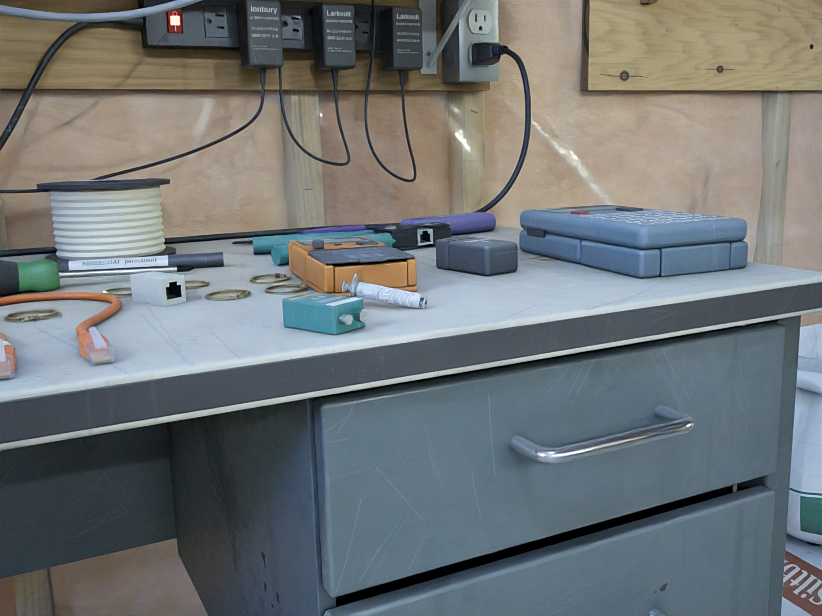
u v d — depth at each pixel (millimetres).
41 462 888
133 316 540
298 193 1045
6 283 621
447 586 527
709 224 641
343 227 975
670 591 619
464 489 518
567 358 547
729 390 611
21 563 896
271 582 600
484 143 1154
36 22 866
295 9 952
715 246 645
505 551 912
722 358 602
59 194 783
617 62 1208
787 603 1062
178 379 413
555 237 733
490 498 529
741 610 659
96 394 396
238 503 666
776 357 628
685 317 561
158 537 960
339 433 472
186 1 634
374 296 543
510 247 665
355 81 1033
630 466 579
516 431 529
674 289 582
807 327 1247
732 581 649
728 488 694
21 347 463
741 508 639
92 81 899
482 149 1153
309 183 1049
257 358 431
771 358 626
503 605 548
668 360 578
